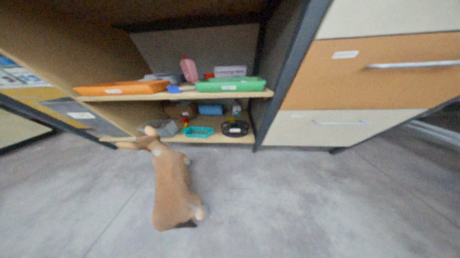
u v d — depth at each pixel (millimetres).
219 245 332
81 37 374
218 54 656
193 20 492
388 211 388
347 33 185
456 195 423
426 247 311
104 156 704
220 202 437
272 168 568
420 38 186
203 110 827
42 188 524
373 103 306
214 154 677
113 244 344
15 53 262
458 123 864
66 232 375
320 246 321
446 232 336
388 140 722
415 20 169
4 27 249
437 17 165
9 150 793
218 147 733
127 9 388
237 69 534
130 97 348
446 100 286
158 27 518
